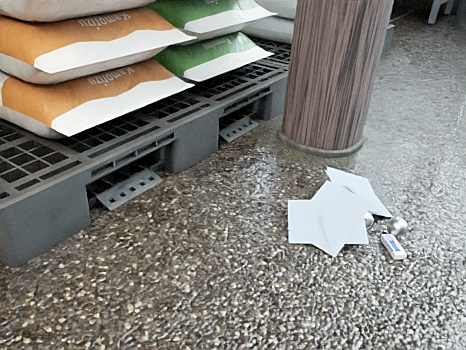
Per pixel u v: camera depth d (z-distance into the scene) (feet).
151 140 3.160
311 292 2.492
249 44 4.565
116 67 3.212
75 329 2.202
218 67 4.041
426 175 3.749
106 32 2.937
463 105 5.320
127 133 3.223
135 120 3.444
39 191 2.500
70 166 2.814
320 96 3.726
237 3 4.185
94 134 3.322
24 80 2.843
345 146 3.976
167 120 3.464
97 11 2.880
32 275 2.518
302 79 3.777
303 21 3.576
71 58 2.654
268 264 2.683
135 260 2.665
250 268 2.645
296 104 3.928
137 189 3.307
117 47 2.926
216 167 3.719
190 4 3.731
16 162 2.865
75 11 2.701
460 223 3.148
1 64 2.862
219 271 2.611
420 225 3.106
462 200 3.421
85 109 2.919
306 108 3.859
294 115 3.992
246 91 4.140
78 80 3.011
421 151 4.155
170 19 3.671
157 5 3.727
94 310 2.313
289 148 4.094
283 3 5.592
